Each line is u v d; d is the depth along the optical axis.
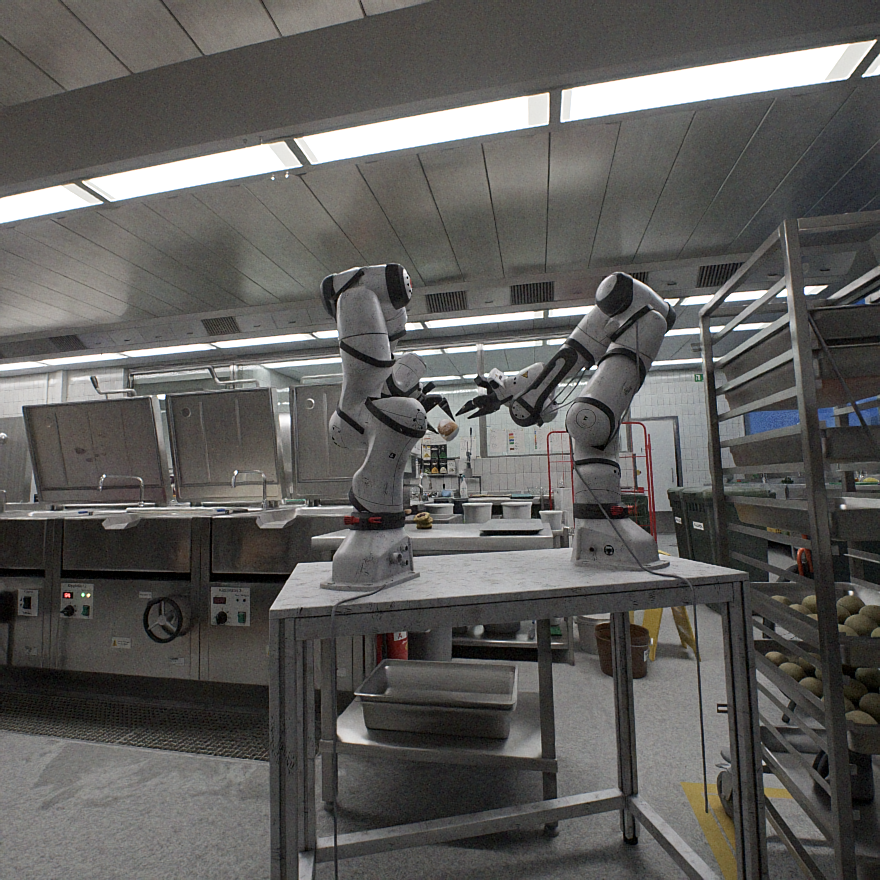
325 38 2.347
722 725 1.919
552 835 1.338
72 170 2.901
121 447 3.236
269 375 7.934
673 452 8.685
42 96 2.653
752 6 2.077
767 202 3.924
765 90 2.419
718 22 2.126
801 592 1.361
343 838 1.173
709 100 2.482
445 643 2.378
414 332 6.280
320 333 6.185
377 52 2.358
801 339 0.948
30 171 2.934
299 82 2.477
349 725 1.584
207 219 3.973
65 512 3.279
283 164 2.921
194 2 2.170
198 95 2.569
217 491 3.142
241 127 2.644
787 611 1.083
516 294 5.432
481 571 1.054
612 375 1.108
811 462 0.925
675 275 5.072
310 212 3.924
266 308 5.914
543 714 1.374
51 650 2.332
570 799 1.298
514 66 2.326
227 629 2.150
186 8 2.196
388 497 1.008
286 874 0.734
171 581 2.229
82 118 2.708
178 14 2.223
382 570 0.931
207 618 2.175
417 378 1.462
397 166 3.383
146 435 3.184
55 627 2.339
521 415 1.347
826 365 0.960
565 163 3.397
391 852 1.301
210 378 7.324
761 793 0.909
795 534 5.487
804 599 1.269
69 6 2.156
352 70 2.417
